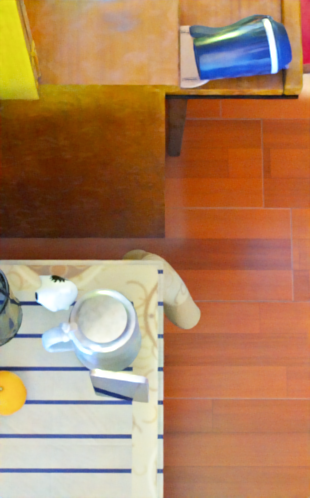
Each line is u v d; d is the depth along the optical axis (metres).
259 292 2.471
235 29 1.828
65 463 1.703
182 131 2.416
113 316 1.622
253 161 2.548
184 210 2.520
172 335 2.448
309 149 2.555
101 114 1.883
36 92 1.741
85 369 1.740
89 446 1.710
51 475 1.699
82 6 1.810
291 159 2.549
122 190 2.221
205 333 2.448
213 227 2.509
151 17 1.804
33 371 1.740
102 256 2.494
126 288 1.771
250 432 2.393
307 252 2.493
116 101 1.835
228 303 2.465
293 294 2.469
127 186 2.200
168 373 2.427
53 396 1.729
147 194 2.241
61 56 1.788
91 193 2.238
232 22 1.904
